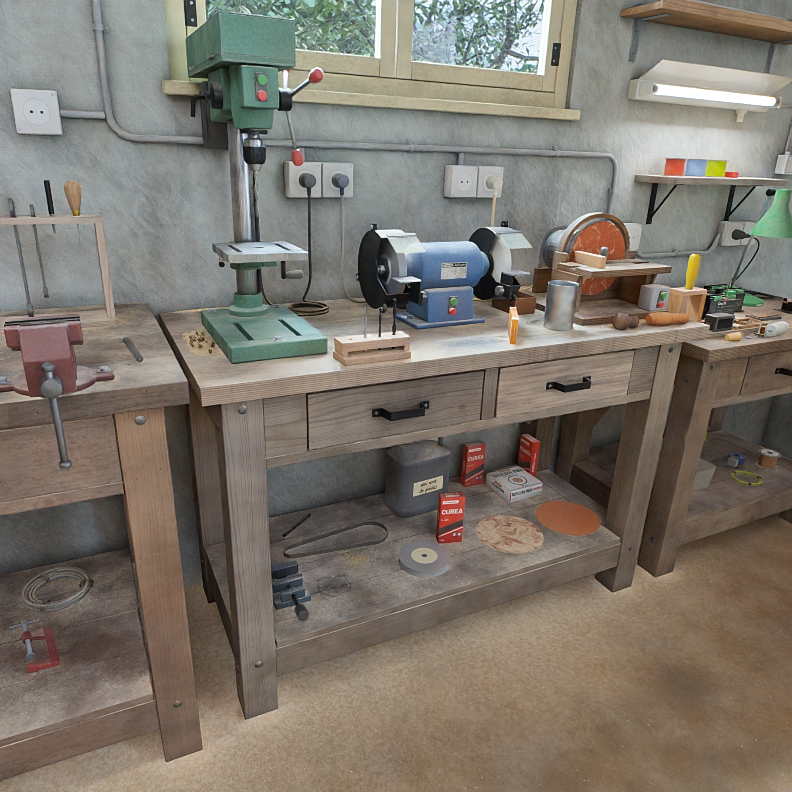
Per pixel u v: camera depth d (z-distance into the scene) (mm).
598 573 1990
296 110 1561
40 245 1420
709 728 1489
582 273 1582
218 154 1518
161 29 1378
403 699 1543
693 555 2145
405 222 1794
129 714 1281
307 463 1929
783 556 2155
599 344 1494
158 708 1302
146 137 1422
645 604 1901
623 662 1679
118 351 1185
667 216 2226
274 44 1132
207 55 1198
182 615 1250
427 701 1540
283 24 1127
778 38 2082
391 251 1443
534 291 1863
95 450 1066
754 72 2014
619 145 2028
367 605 1562
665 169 2069
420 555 1727
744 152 2284
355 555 1752
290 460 1286
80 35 1319
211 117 1321
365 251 1497
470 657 1680
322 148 1621
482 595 1688
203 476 1693
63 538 1677
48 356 911
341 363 1252
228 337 1275
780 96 2266
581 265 1633
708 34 2030
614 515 1891
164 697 1299
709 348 1697
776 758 1417
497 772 1367
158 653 1256
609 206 2077
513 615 1838
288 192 1591
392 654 1681
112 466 1089
